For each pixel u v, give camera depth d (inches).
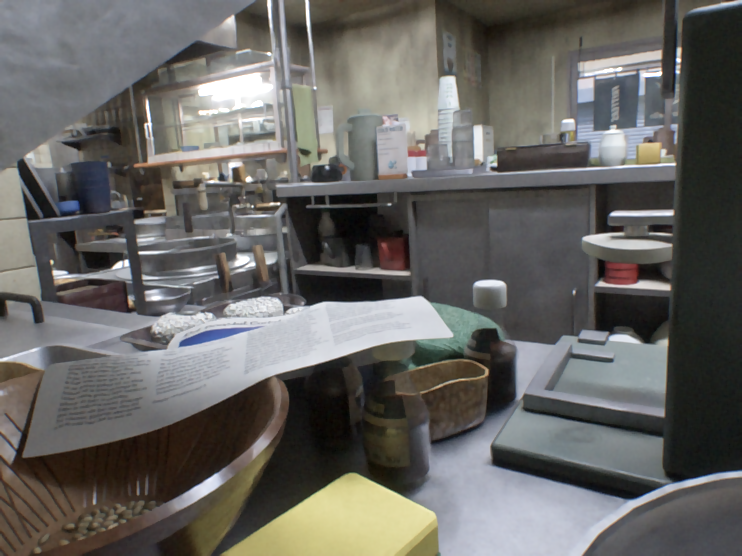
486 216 58.30
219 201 140.57
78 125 171.32
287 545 8.63
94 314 33.68
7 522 9.87
